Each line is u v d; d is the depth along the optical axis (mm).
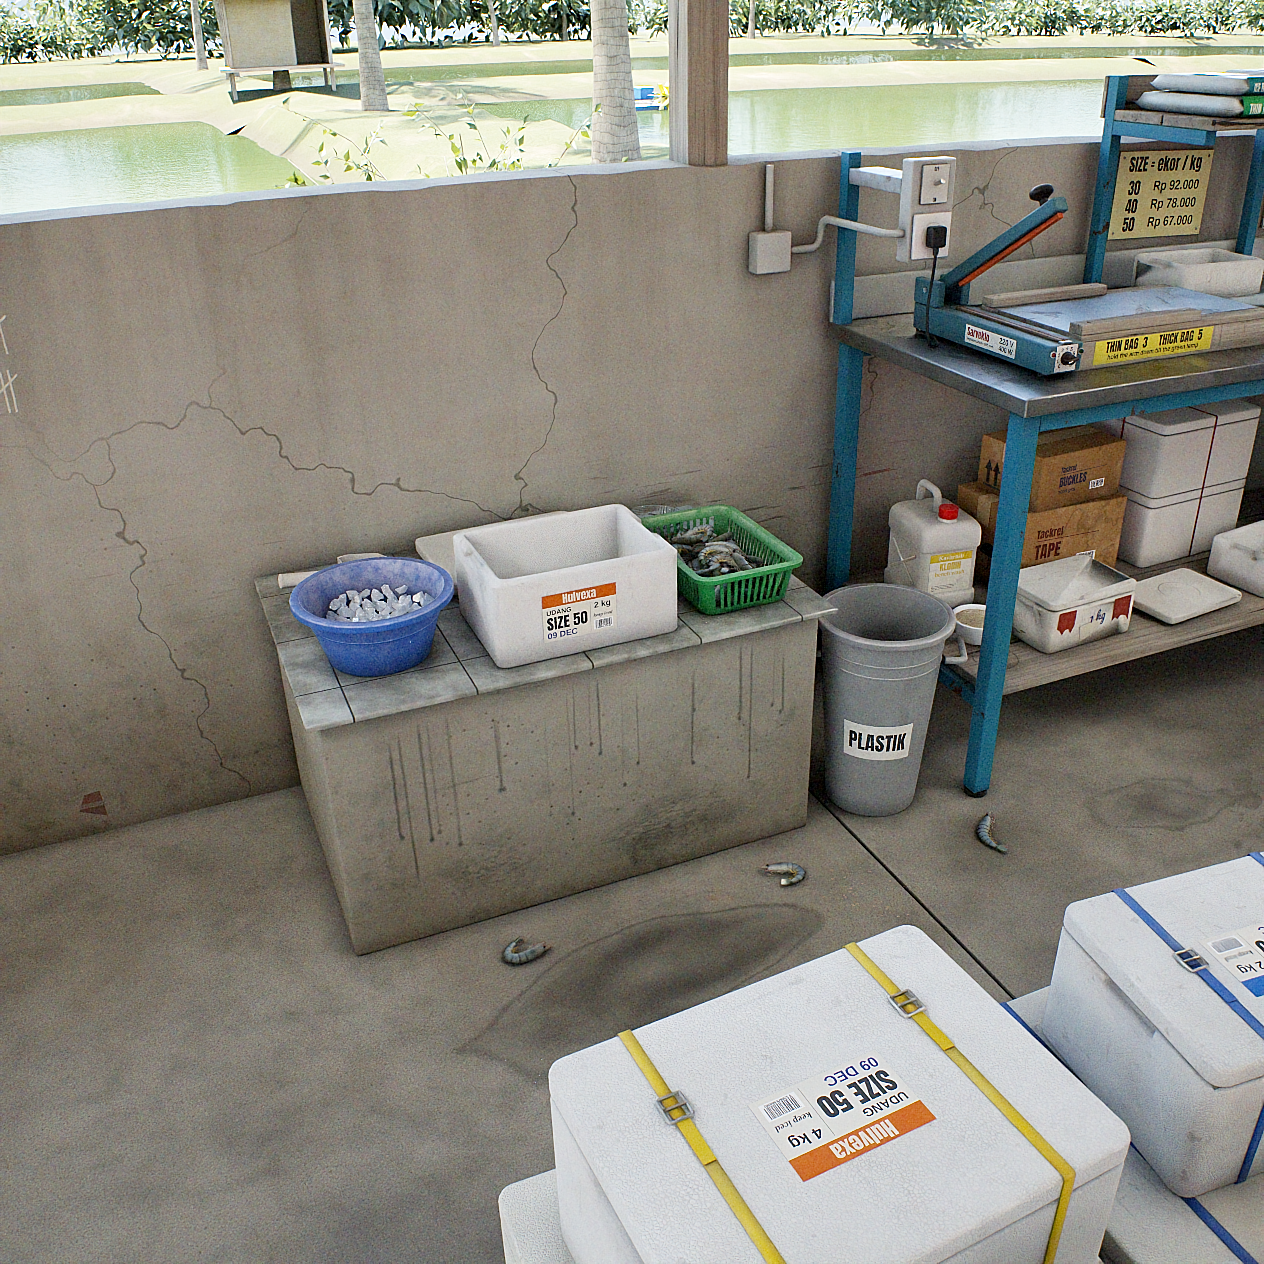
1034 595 2479
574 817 2147
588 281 2345
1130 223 2806
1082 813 2413
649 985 2014
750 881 2250
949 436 2869
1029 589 2497
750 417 2625
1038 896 2191
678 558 2148
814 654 2212
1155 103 2527
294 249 2101
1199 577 2740
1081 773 2539
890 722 2294
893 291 2594
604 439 2505
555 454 2473
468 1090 1821
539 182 2226
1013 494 2159
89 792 2383
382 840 2003
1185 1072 1097
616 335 2417
